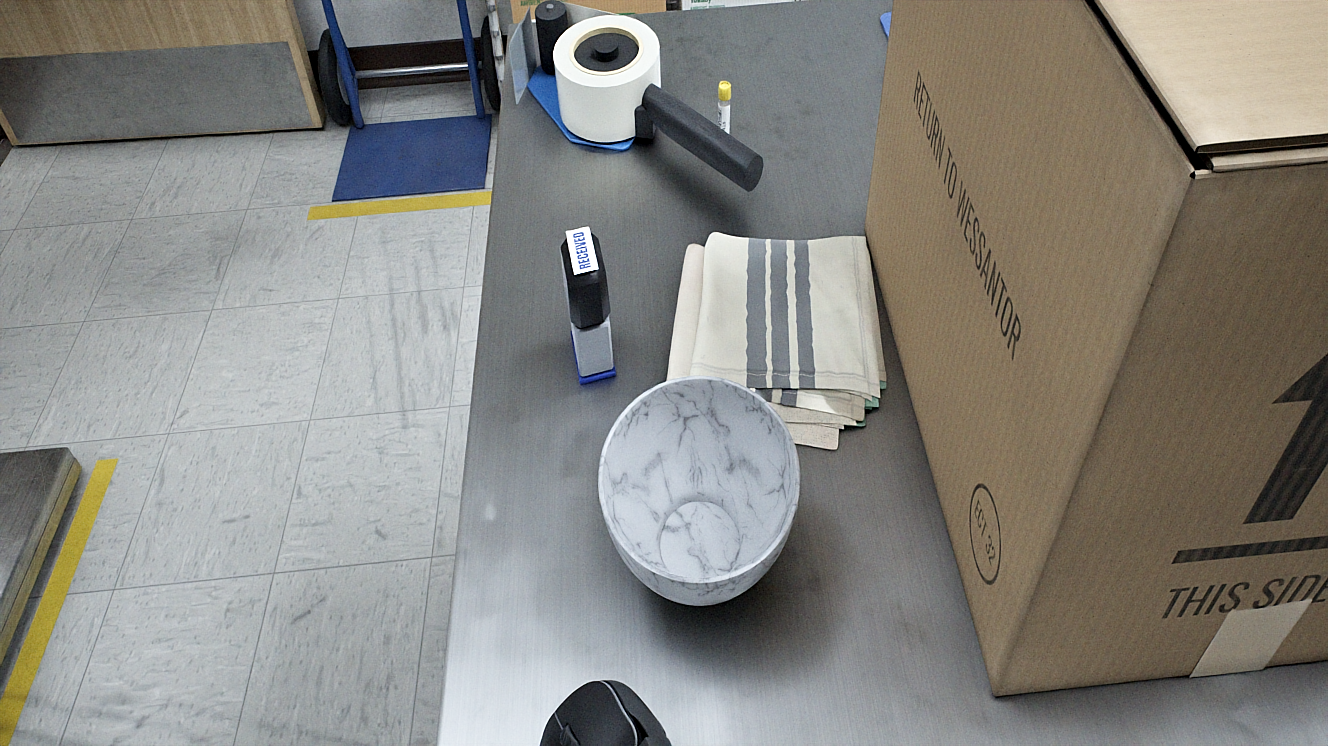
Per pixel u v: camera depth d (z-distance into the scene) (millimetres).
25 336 2006
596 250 640
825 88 904
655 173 830
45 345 1988
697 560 583
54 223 2239
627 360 693
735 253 742
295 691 1494
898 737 515
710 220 788
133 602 1602
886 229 698
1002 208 474
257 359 1945
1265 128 310
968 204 521
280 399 1875
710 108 889
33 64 2283
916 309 632
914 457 631
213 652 1540
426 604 1583
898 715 522
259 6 2221
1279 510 433
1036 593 462
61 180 2343
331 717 1466
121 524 1701
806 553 588
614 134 846
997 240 483
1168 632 496
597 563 588
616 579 580
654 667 544
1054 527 432
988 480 515
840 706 527
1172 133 341
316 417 1844
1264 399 384
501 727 525
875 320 704
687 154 846
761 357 672
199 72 2317
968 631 552
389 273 2096
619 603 570
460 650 554
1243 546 450
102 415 1863
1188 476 412
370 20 2452
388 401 1864
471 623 565
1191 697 524
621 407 665
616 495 570
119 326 2017
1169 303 345
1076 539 435
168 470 1774
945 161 556
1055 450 426
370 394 1876
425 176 2299
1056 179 411
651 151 850
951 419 570
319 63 2306
